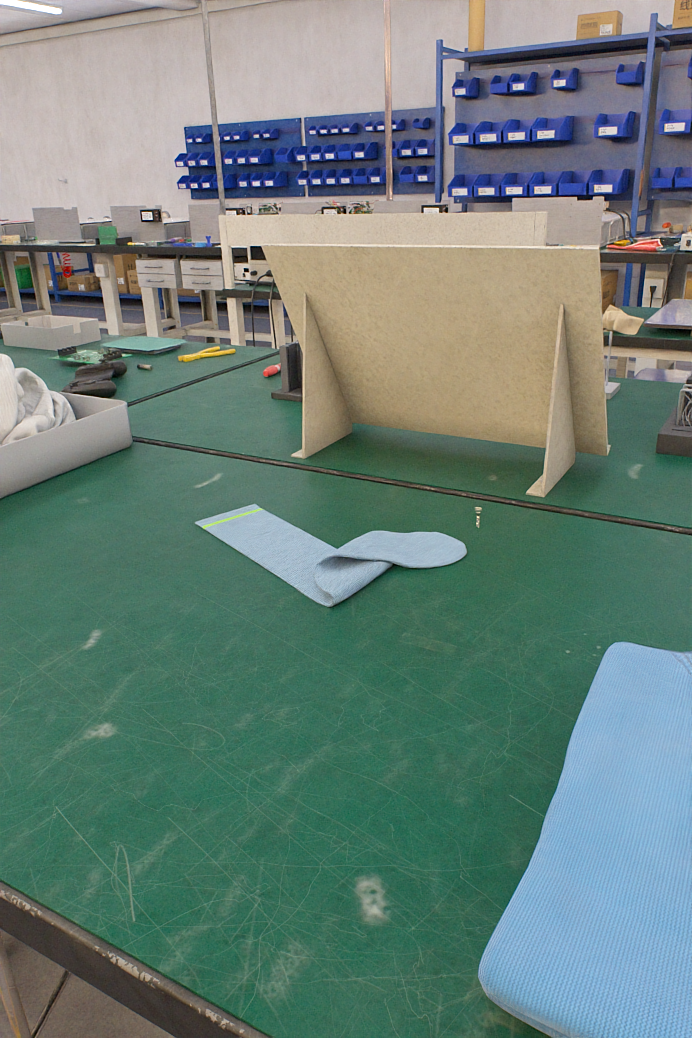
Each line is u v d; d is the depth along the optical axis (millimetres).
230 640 713
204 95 7527
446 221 2379
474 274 953
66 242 5545
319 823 507
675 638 692
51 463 1114
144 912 450
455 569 826
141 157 8143
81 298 8860
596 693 556
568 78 5439
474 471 1093
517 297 952
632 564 823
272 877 470
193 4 7130
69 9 7371
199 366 1774
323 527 936
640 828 446
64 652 704
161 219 5063
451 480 1064
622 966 368
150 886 466
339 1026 386
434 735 583
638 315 2359
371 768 553
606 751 500
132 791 540
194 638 718
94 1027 1185
